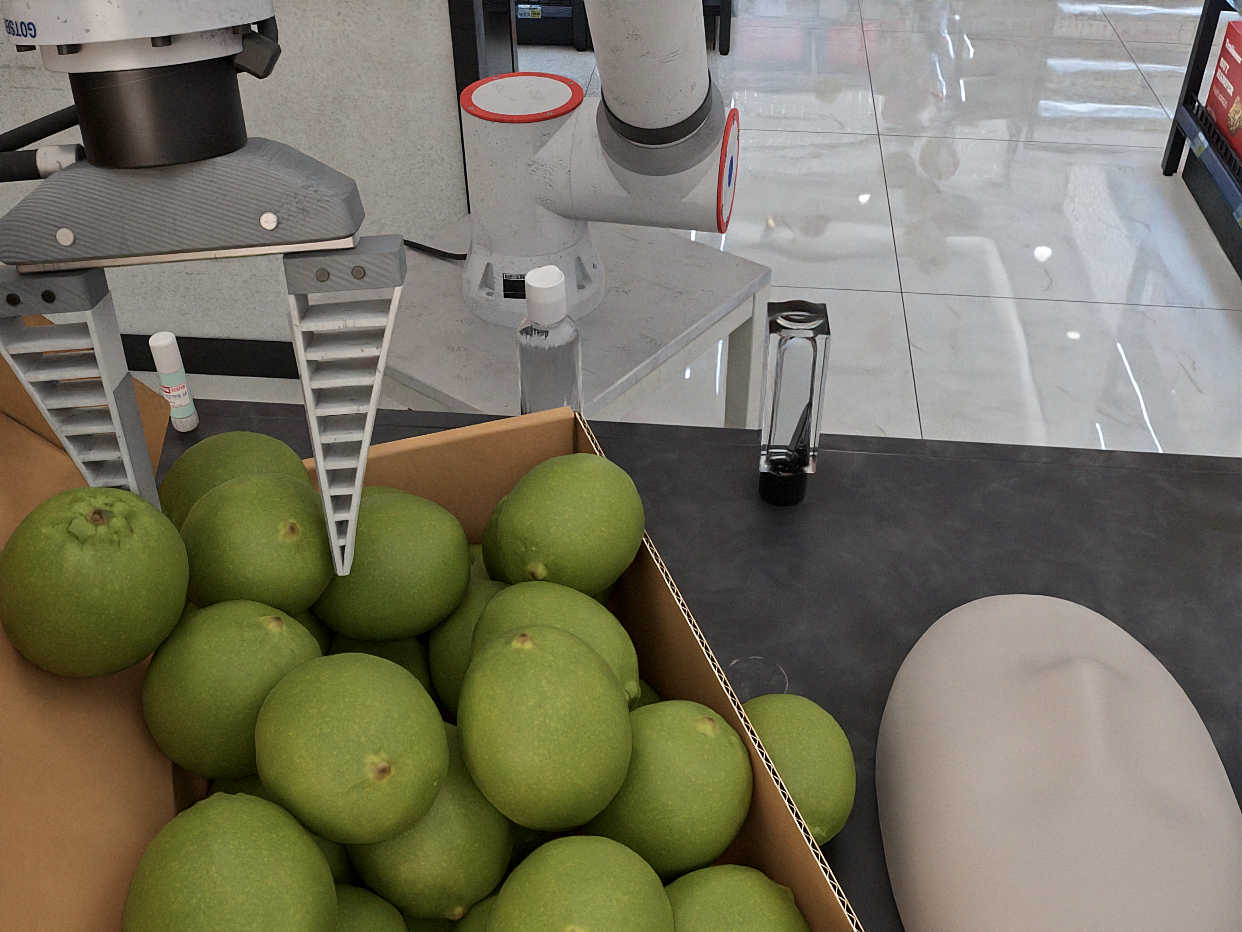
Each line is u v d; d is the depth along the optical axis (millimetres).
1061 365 2317
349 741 353
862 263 2628
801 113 3264
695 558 681
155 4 331
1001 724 505
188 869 329
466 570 503
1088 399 2230
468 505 608
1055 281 2563
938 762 507
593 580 491
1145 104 3308
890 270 2603
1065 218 2784
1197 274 2583
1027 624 558
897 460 747
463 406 1117
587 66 3549
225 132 372
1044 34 3742
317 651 424
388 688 369
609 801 406
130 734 418
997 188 2906
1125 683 511
